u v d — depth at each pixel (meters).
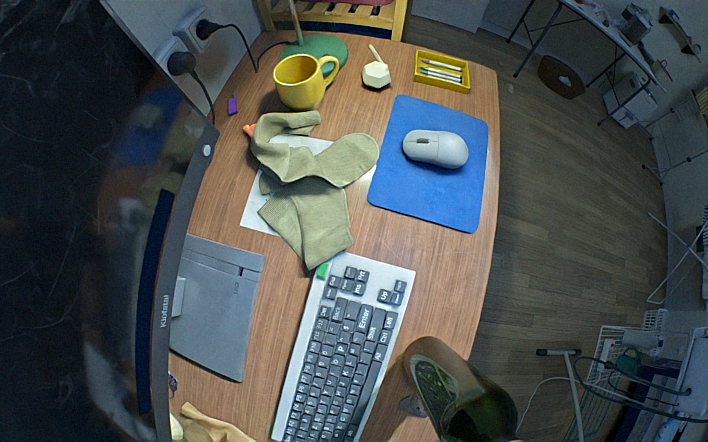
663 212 1.130
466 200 0.377
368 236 0.372
